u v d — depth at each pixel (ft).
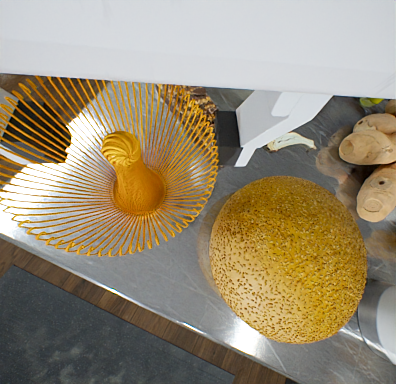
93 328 2.677
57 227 0.422
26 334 2.461
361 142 0.659
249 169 0.610
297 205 0.378
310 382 0.515
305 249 0.342
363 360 0.579
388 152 0.646
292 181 0.433
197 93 0.555
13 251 2.616
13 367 2.359
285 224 0.356
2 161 2.808
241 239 0.369
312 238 0.349
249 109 0.215
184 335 3.013
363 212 0.660
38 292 2.587
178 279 0.473
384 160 0.665
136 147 0.176
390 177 0.656
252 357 0.486
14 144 0.175
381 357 0.601
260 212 0.378
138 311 2.899
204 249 0.509
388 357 0.539
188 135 0.572
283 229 0.353
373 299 0.590
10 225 0.398
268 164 0.638
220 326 0.478
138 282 0.445
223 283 0.394
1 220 0.395
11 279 2.536
